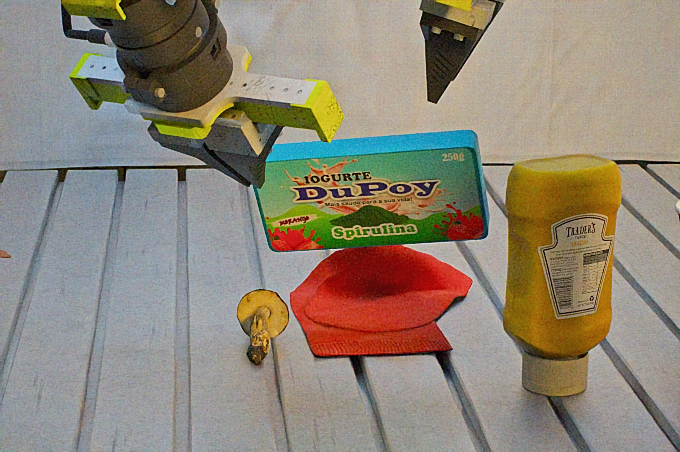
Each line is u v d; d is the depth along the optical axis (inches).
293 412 38.90
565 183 38.48
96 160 63.00
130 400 39.51
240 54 39.19
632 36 63.92
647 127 64.88
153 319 45.42
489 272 50.13
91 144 62.80
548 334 39.37
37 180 60.76
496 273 50.04
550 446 37.10
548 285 39.11
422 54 62.98
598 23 63.48
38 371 41.34
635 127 64.92
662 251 52.60
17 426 37.84
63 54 61.64
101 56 41.02
